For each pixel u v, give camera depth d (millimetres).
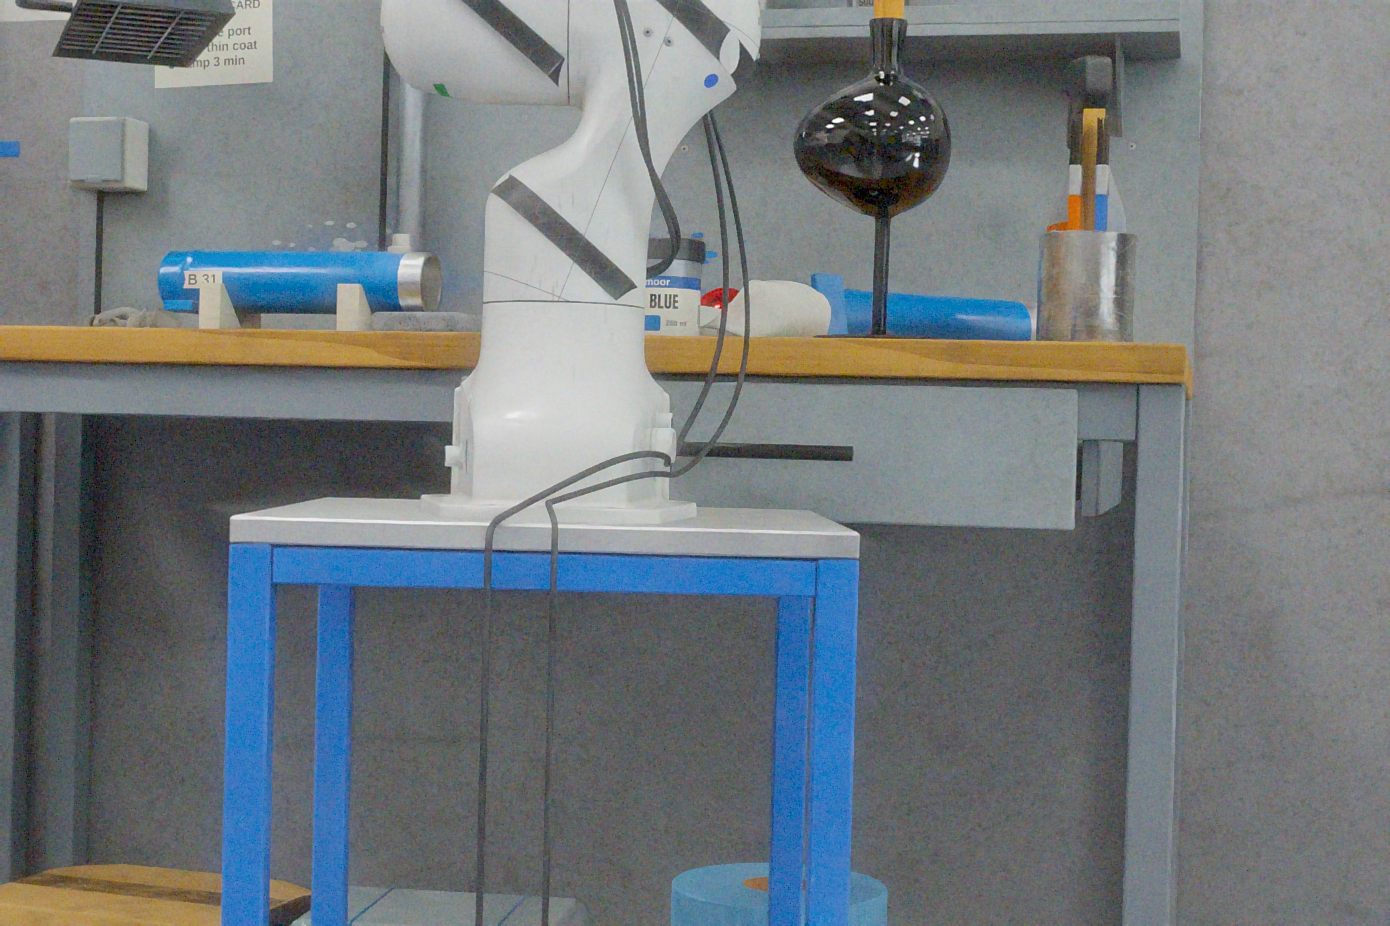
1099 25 2026
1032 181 2181
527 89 1403
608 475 1305
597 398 1331
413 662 2362
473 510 1284
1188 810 2158
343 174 2365
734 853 2274
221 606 2418
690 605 2284
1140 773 1607
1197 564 2155
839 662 1250
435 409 1747
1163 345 1589
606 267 1379
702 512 1510
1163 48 2094
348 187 2364
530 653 2328
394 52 1400
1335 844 2124
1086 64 1853
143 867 2110
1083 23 2029
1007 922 2204
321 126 2371
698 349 1676
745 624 2269
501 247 1392
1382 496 2111
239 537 1241
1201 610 2154
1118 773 2175
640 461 1350
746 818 2271
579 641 2315
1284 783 2135
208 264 1996
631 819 2302
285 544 1243
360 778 2378
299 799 2396
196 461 2424
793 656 1600
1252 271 2140
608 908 2309
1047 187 2177
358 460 2376
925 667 2223
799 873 1602
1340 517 2120
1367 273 2113
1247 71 2139
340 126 2366
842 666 1250
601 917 2311
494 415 1317
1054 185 2175
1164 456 1601
